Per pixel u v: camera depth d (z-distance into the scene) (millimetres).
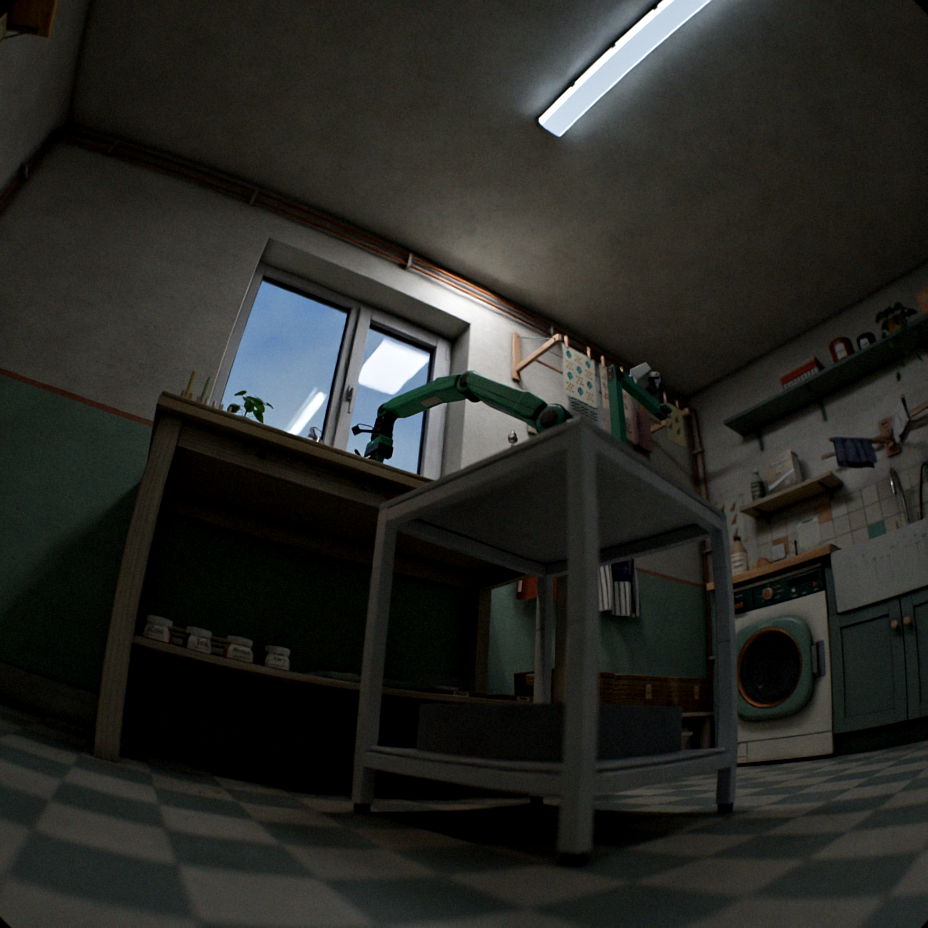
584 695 739
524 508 1258
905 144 1695
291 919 359
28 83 1274
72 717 1310
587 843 656
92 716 1352
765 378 3255
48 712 1267
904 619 1626
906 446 2291
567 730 736
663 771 823
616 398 1566
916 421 2259
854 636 1835
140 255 1957
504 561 1511
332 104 2013
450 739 1015
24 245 1645
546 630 1541
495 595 2381
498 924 405
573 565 839
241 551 1855
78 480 1587
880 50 1331
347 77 1892
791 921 306
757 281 2739
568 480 906
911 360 2335
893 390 2419
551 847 773
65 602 1438
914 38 1195
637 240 2621
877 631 1748
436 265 2878
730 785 976
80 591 1481
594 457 920
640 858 655
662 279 2844
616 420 1541
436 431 2702
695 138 2024
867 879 343
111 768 846
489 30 1688
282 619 1854
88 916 232
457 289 2900
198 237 2140
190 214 2149
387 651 2028
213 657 1165
